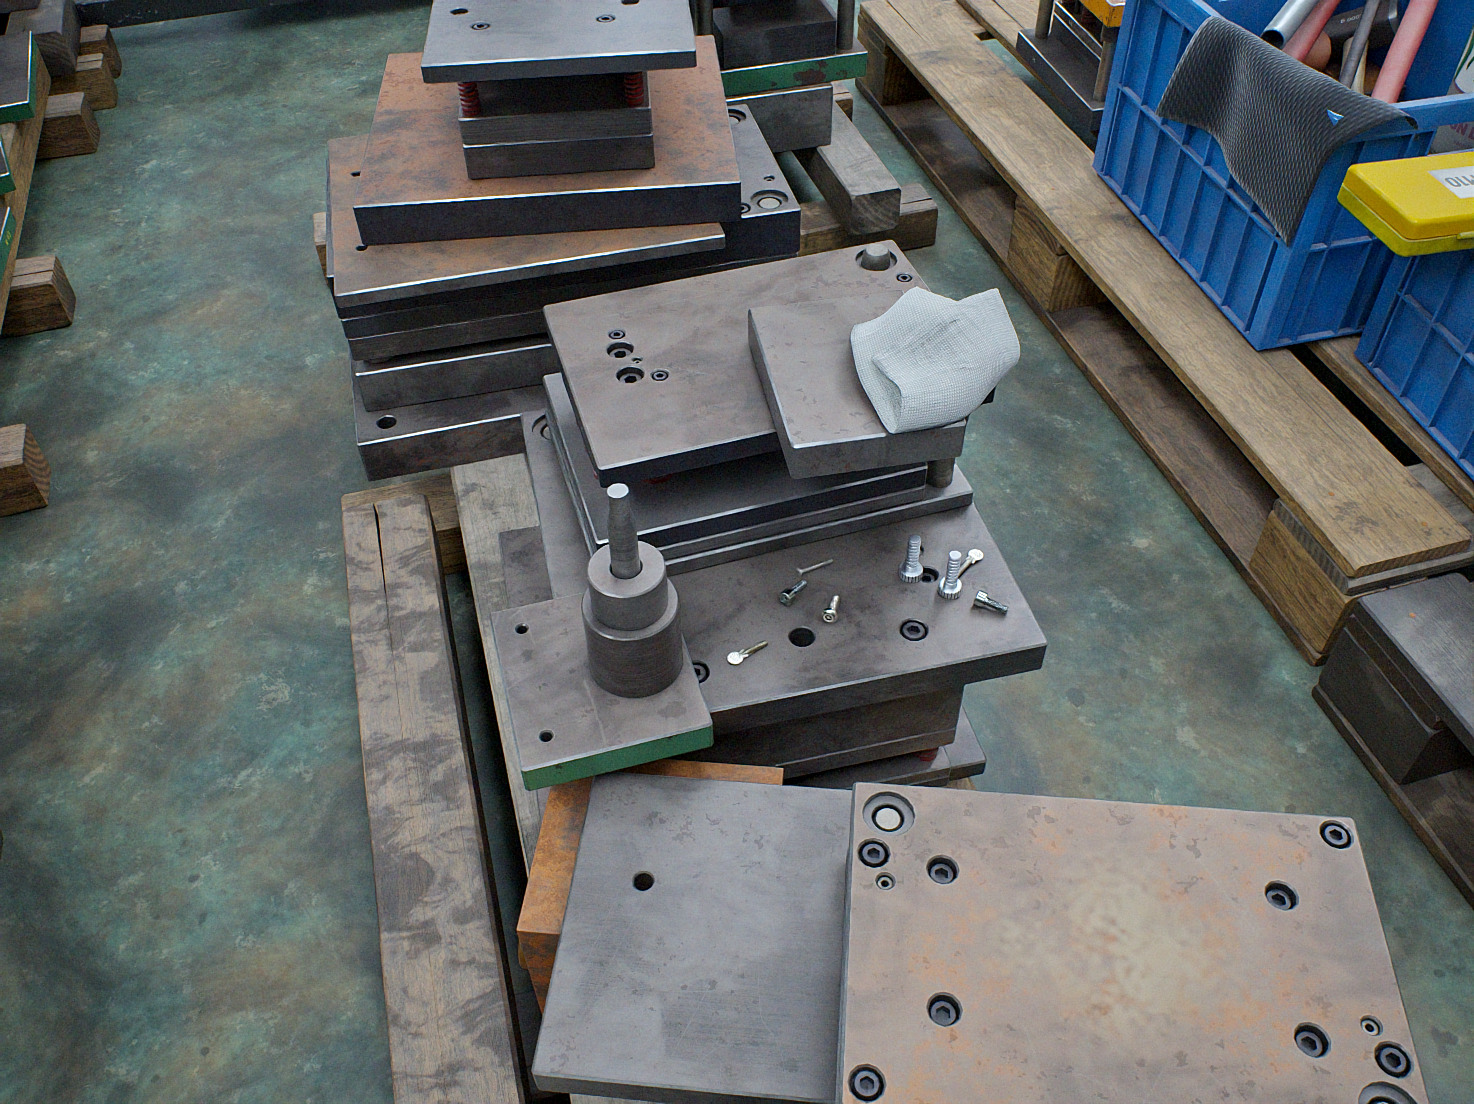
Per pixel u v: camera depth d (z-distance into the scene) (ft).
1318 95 3.685
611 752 2.339
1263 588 4.035
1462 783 3.502
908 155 6.112
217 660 3.977
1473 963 3.194
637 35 3.181
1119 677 3.863
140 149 6.316
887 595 2.684
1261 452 3.910
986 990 1.847
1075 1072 1.761
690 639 2.609
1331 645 3.804
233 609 4.127
